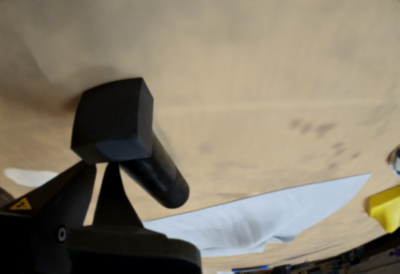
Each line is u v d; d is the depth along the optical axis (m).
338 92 0.129
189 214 0.277
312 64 0.112
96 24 0.089
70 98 0.121
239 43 0.102
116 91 0.108
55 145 0.155
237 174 0.202
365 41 0.100
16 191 0.222
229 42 0.102
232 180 0.211
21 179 0.197
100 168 0.183
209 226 0.310
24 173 0.187
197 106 0.133
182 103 0.130
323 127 0.156
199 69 0.113
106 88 0.111
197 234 0.333
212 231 0.315
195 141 0.160
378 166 0.220
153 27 0.093
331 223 0.411
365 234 0.677
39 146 0.154
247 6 0.088
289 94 0.129
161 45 0.101
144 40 0.098
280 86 0.124
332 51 0.106
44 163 0.174
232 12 0.090
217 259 0.644
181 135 0.153
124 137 0.097
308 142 0.170
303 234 0.458
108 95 0.108
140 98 0.106
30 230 0.068
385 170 0.232
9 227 0.058
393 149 0.193
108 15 0.086
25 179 0.197
